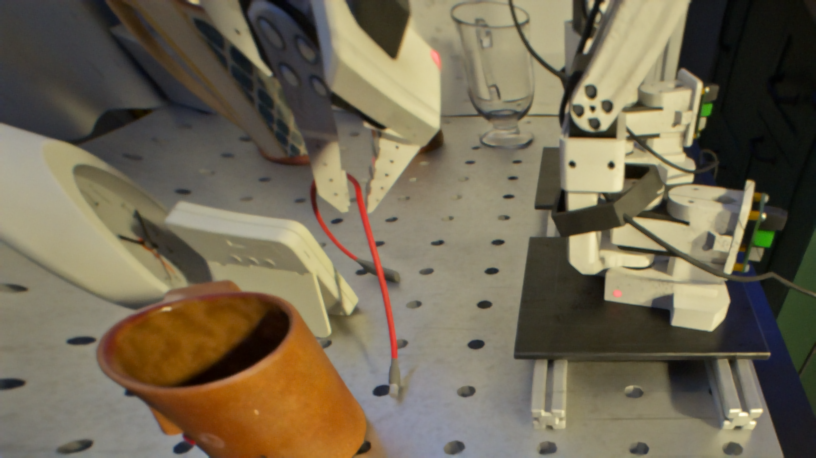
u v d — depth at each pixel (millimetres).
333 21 170
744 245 309
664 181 455
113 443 288
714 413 302
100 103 574
